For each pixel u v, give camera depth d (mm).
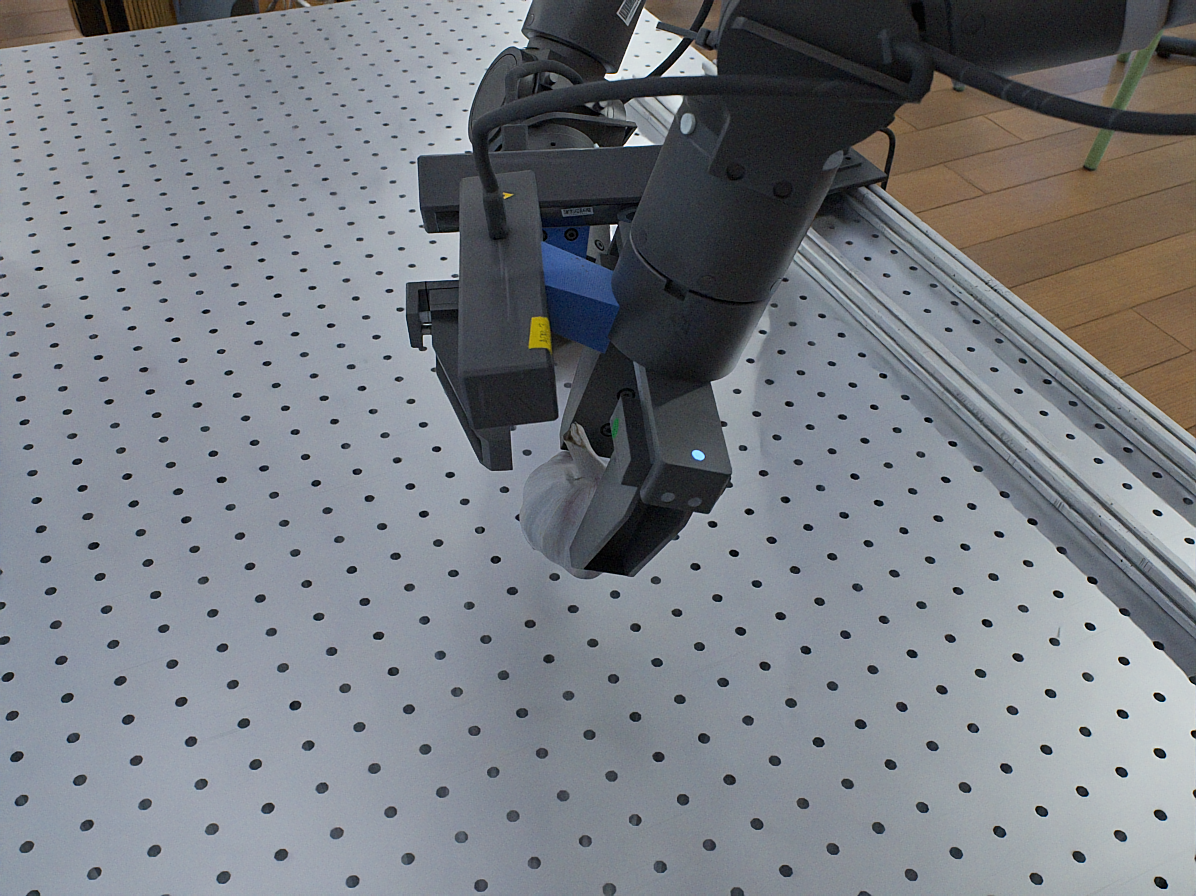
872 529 679
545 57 603
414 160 991
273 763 549
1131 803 549
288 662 593
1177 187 2458
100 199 925
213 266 860
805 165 348
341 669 591
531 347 367
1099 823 540
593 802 539
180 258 866
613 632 615
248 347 788
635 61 1158
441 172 494
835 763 559
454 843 521
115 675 583
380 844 520
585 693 585
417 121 1045
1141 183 2466
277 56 1137
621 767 554
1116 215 2361
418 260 875
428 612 621
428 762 552
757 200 366
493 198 404
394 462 713
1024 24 323
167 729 561
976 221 2323
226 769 545
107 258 863
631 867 516
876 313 811
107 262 859
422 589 632
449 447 719
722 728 572
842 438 739
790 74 331
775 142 345
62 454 703
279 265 864
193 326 803
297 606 621
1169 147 2595
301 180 959
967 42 328
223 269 857
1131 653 616
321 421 733
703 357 409
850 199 953
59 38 2825
